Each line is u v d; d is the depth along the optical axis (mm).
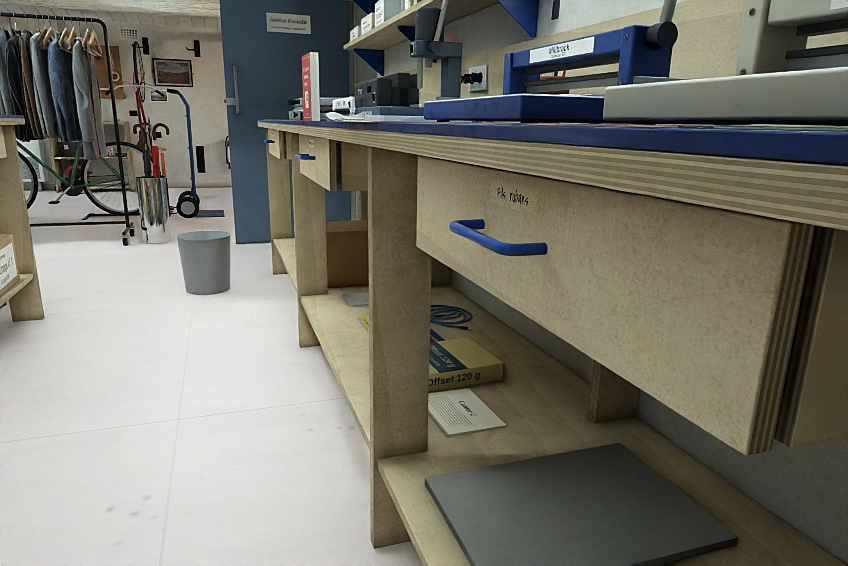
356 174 1402
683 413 338
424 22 1798
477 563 924
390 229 1113
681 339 336
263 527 1351
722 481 1179
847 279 288
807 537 1049
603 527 1013
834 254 280
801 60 612
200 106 7717
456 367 1575
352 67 4365
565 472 1171
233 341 2479
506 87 1162
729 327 303
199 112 7731
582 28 1541
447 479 1141
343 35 4241
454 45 1844
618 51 854
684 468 1221
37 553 1258
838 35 915
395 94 2087
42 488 1478
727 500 1119
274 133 2636
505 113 819
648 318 361
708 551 979
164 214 4360
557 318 462
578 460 1214
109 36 7199
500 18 2018
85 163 5383
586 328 425
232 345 2435
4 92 3782
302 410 1900
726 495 1134
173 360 2273
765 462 1122
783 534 1028
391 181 1089
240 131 4187
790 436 306
